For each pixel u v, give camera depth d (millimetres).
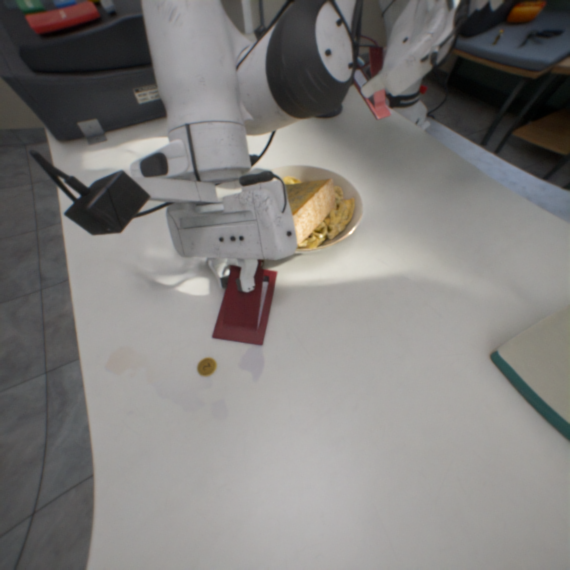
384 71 397
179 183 311
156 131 695
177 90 300
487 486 302
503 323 401
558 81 2101
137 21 599
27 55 585
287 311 419
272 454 321
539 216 513
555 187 828
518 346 327
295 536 282
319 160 617
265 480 308
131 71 632
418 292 432
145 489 305
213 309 423
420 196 548
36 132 2302
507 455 317
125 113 681
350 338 394
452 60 2654
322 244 460
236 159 326
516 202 535
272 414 344
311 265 464
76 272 466
